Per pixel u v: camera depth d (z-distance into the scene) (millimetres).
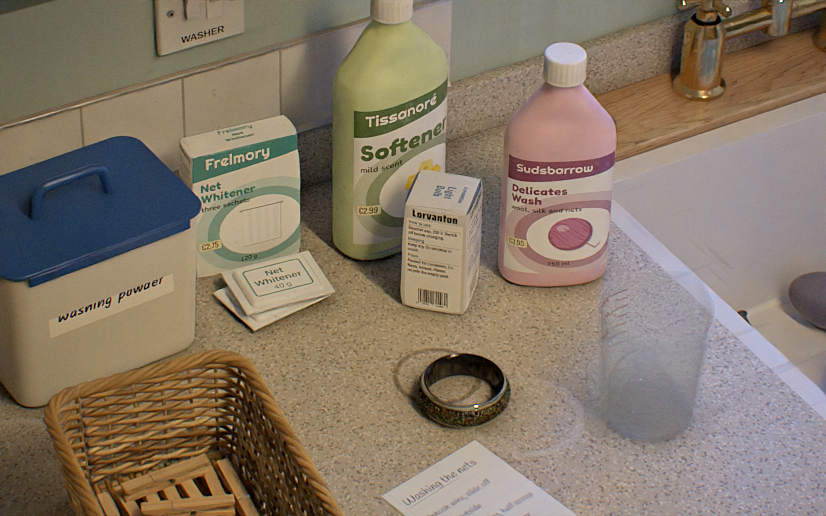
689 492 1994
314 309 2185
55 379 2058
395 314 2180
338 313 2180
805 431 2058
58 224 2031
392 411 2072
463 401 2084
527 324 2171
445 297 2171
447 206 2127
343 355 2132
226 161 2158
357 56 2143
